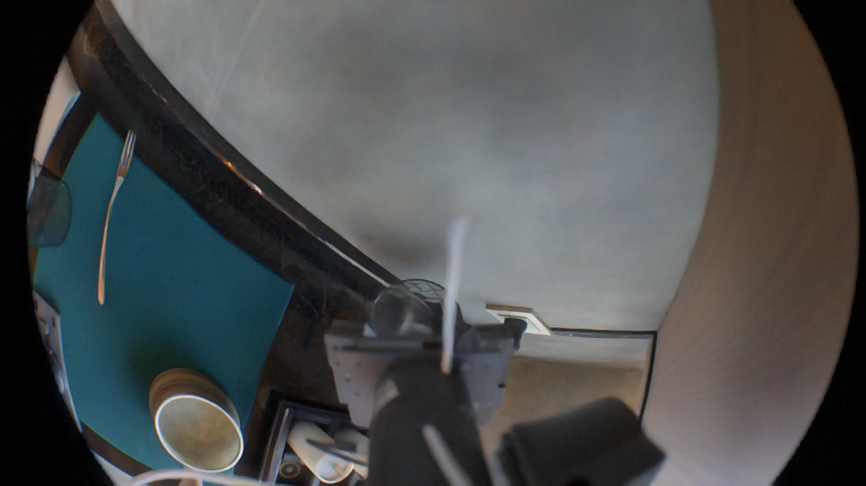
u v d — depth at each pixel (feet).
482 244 0.767
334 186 0.746
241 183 0.796
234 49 0.369
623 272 0.653
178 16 0.258
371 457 0.307
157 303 0.598
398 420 0.361
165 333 0.603
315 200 0.869
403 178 0.617
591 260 0.657
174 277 0.681
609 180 0.421
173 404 0.519
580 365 2.354
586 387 2.252
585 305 0.931
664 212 0.421
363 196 0.744
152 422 0.391
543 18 0.243
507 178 0.512
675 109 0.257
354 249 1.124
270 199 0.842
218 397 0.660
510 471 0.271
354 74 0.397
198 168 0.783
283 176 0.794
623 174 0.397
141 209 0.565
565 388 2.373
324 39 0.341
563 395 2.337
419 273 1.159
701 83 0.202
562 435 0.286
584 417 0.311
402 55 0.348
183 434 0.496
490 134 0.435
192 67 0.418
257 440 0.808
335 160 0.633
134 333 0.472
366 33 0.323
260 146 0.676
